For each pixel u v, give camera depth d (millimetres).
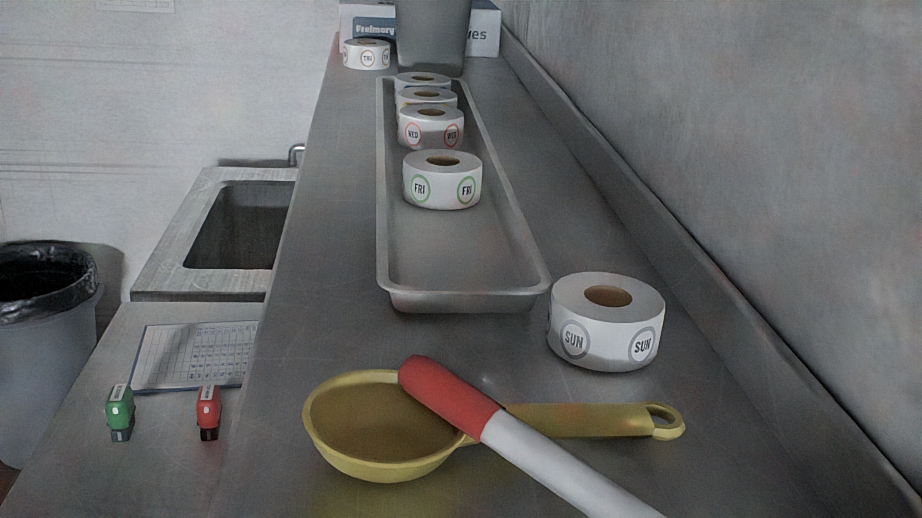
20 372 2296
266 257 2382
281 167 2542
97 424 1258
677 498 347
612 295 463
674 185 554
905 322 313
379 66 1089
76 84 2375
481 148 741
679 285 512
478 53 1200
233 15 2336
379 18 1160
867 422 336
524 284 513
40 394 2350
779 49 413
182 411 1301
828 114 368
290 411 387
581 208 657
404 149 765
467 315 483
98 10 2295
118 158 2479
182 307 1607
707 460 371
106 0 2284
